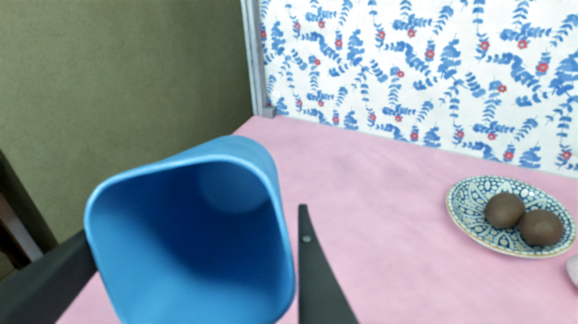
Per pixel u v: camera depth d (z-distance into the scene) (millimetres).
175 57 1684
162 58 1617
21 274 100
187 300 147
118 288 127
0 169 1235
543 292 539
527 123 721
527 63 665
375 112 864
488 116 748
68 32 1226
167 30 1603
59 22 1192
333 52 830
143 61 1529
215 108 2047
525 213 594
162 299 143
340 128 936
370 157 829
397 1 710
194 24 1742
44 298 99
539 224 560
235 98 2199
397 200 711
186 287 154
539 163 752
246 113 2351
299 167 812
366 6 742
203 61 1862
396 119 848
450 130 802
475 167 782
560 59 638
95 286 584
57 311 104
